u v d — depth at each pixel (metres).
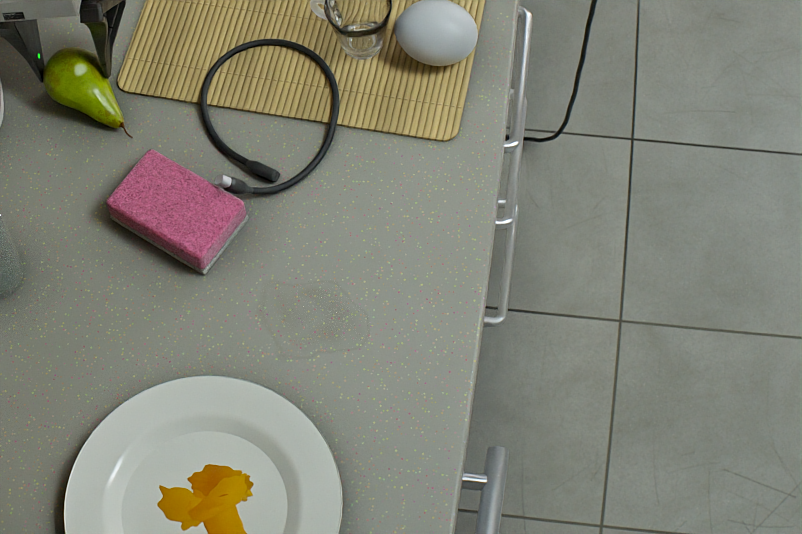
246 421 1.215
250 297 1.297
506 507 2.044
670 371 2.114
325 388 1.236
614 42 2.459
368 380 1.233
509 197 1.589
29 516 1.213
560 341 2.174
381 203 1.328
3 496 1.227
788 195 2.239
